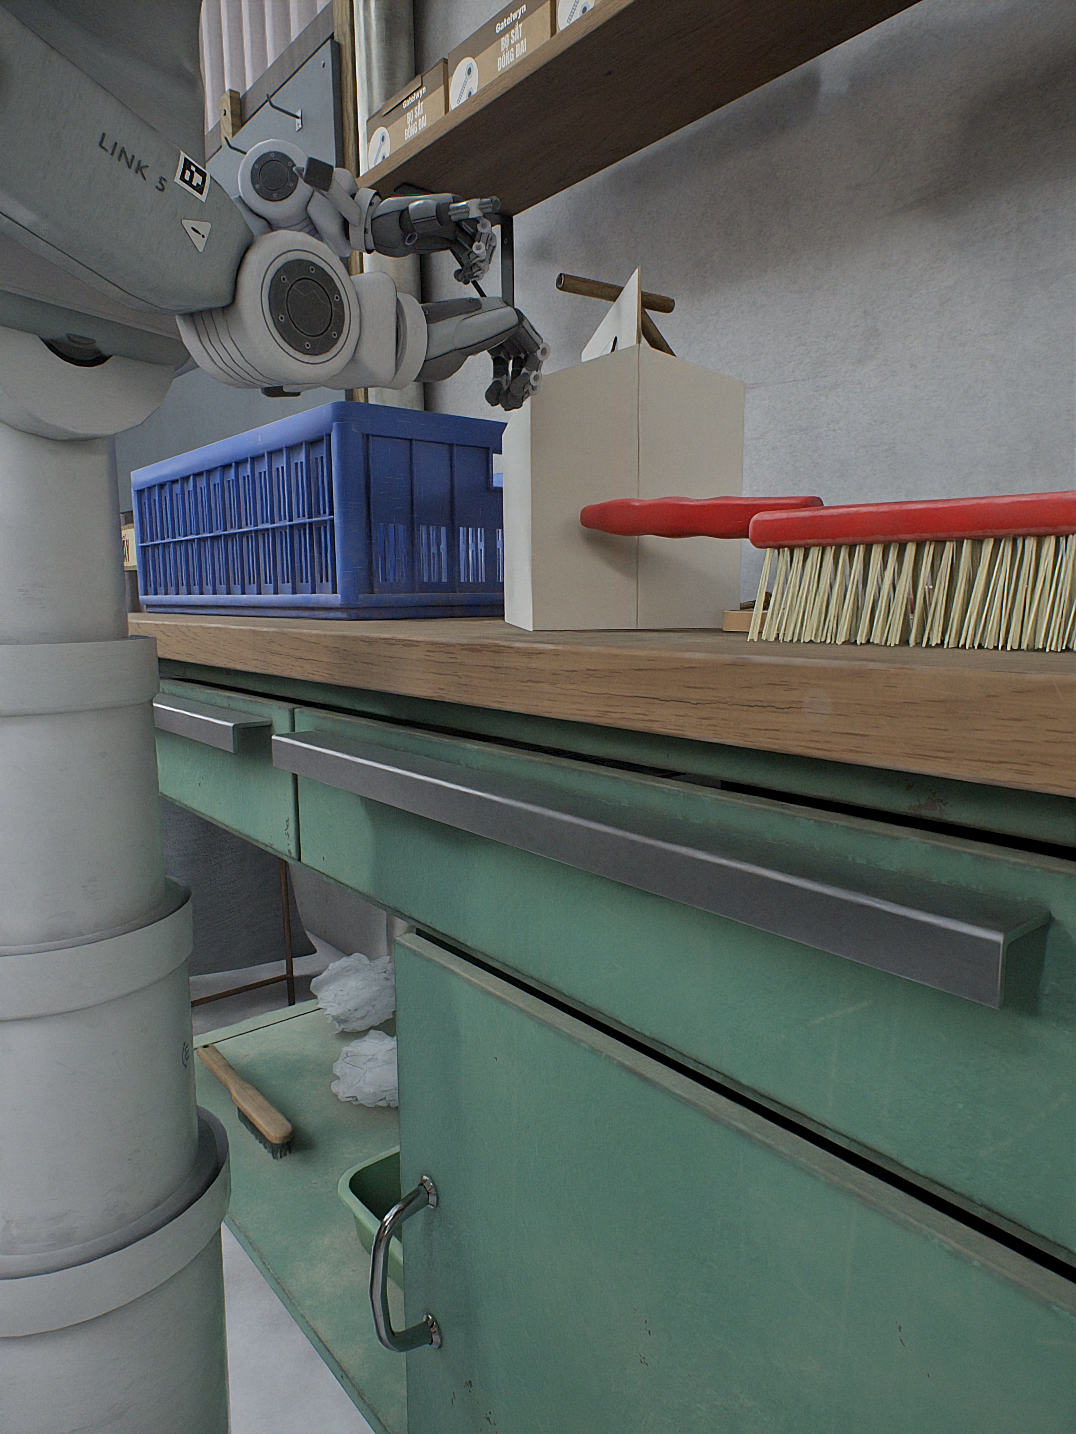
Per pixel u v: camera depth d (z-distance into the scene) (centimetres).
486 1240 55.7
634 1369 46.1
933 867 32.6
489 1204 55.1
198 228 34.3
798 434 109.3
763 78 101.4
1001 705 27.6
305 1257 91.7
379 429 81.5
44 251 34.0
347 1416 95.8
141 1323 48.7
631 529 49.9
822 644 40.8
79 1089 46.3
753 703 34.6
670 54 96.7
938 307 95.3
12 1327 45.3
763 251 110.7
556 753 68.8
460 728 57.0
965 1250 32.1
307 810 72.5
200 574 109.1
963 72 91.4
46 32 38.9
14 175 29.9
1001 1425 31.5
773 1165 38.0
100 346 43.1
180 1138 51.5
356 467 80.5
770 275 110.2
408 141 125.6
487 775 52.2
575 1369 50.0
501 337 46.1
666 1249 43.5
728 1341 41.0
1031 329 88.7
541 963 50.9
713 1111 40.5
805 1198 36.9
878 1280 34.7
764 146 109.3
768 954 38.6
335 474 80.7
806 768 37.7
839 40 94.8
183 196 33.7
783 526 42.4
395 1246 84.5
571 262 136.1
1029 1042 30.7
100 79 40.7
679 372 55.2
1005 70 88.5
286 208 68.8
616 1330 46.9
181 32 44.5
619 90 103.4
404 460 84.2
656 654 38.3
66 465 44.9
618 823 41.1
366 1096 120.6
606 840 40.7
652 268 124.2
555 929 49.6
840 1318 36.2
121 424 44.4
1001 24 88.4
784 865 34.7
